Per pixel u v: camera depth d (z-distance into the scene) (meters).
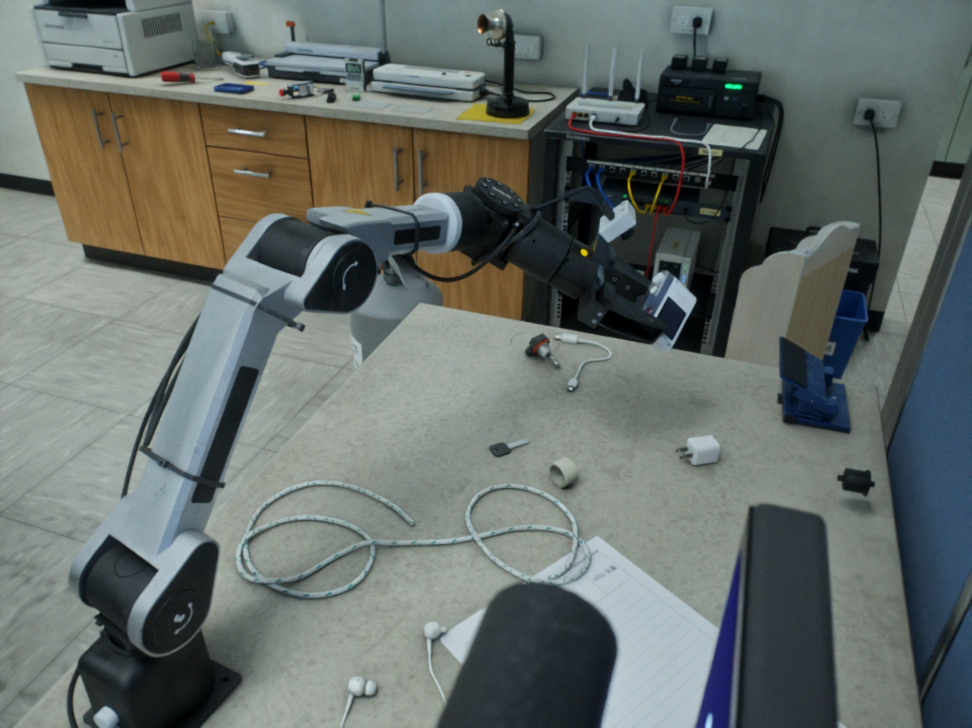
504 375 1.095
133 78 2.705
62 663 1.541
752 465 0.932
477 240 0.781
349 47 2.760
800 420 1.001
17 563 1.764
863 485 0.824
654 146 2.099
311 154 2.525
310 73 2.688
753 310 1.970
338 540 0.814
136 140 2.740
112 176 2.859
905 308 2.920
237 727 0.632
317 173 2.553
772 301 1.922
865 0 2.299
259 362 0.586
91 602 0.584
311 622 0.723
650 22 2.524
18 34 3.408
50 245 3.298
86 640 1.588
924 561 0.820
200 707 0.642
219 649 0.696
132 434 2.181
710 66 2.527
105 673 0.577
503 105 2.301
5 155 3.787
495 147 2.299
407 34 2.817
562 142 2.236
